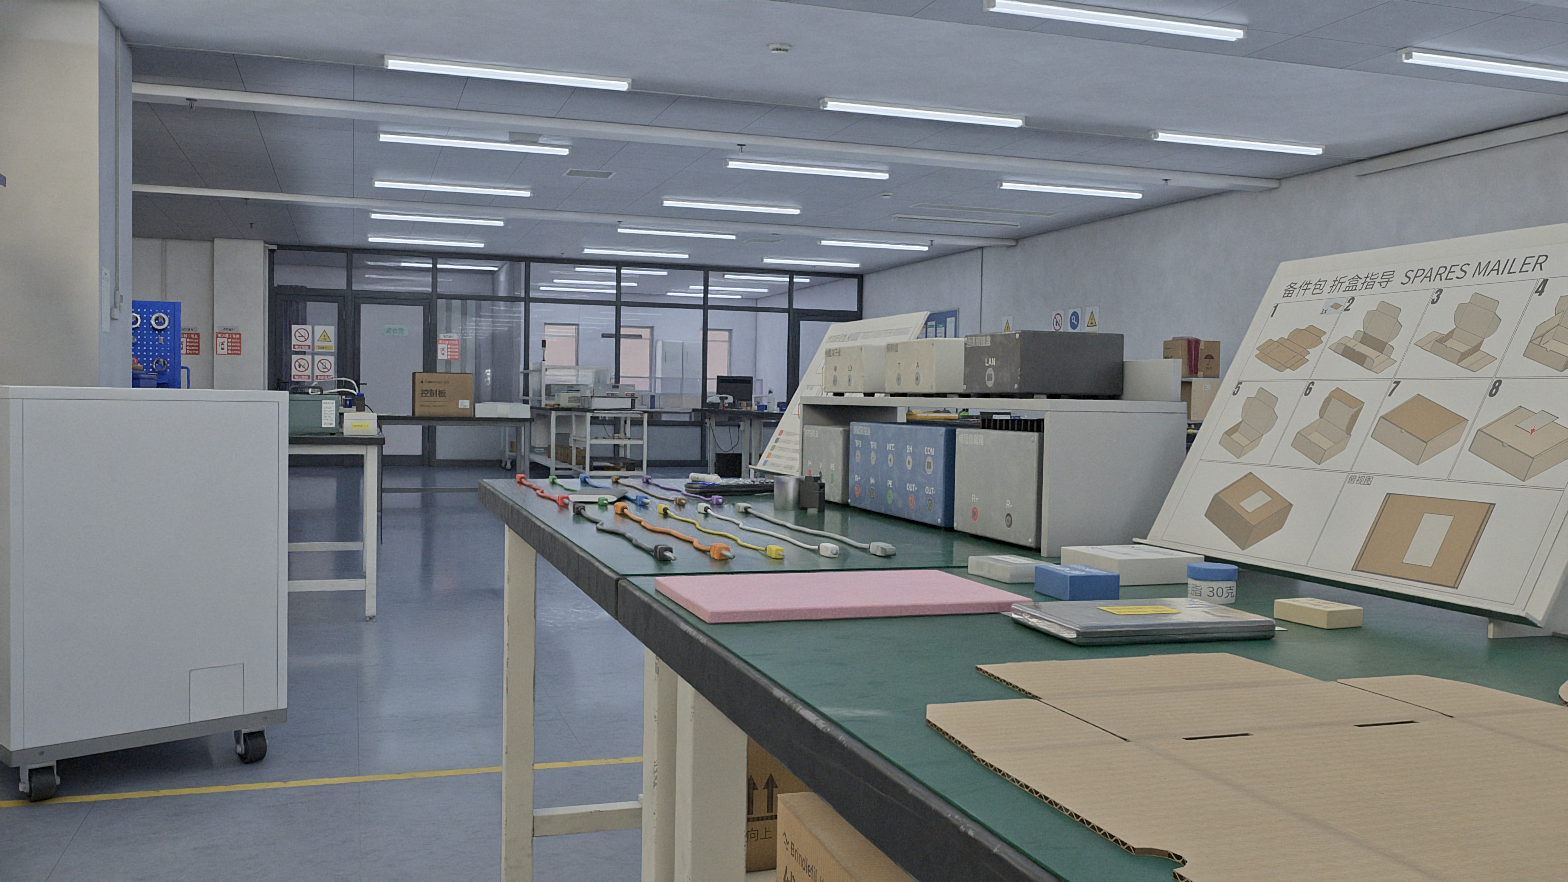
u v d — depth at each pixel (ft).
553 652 15.521
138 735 9.963
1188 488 4.128
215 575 10.330
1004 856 1.498
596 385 40.489
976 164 30.298
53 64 19.233
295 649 15.413
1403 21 19.216
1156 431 4.439
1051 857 1.467
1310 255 31.634
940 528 5.247
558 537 4.745
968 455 4.870
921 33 20.312
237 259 49.878
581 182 35.164
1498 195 26.450
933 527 5.283
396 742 11.412
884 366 6.097
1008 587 3.606
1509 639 2.929
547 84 24.113
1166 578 3.725
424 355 53.451
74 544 9.601
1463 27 19.460
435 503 35.996
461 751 11.164
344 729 11.817
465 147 30.456
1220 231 34.923
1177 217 36.750
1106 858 1.467
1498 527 3.008
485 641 16.129
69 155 19.346
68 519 9.566
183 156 32.335
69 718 9.623
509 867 7.622
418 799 9.828
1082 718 2.078
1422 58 20.647
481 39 21.128
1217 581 3.383
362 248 52.475
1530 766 1.845
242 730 10.644
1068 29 19.947
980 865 1.550
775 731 2.300
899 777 1.794
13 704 9.358
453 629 16.905
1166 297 37.223
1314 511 3.571
